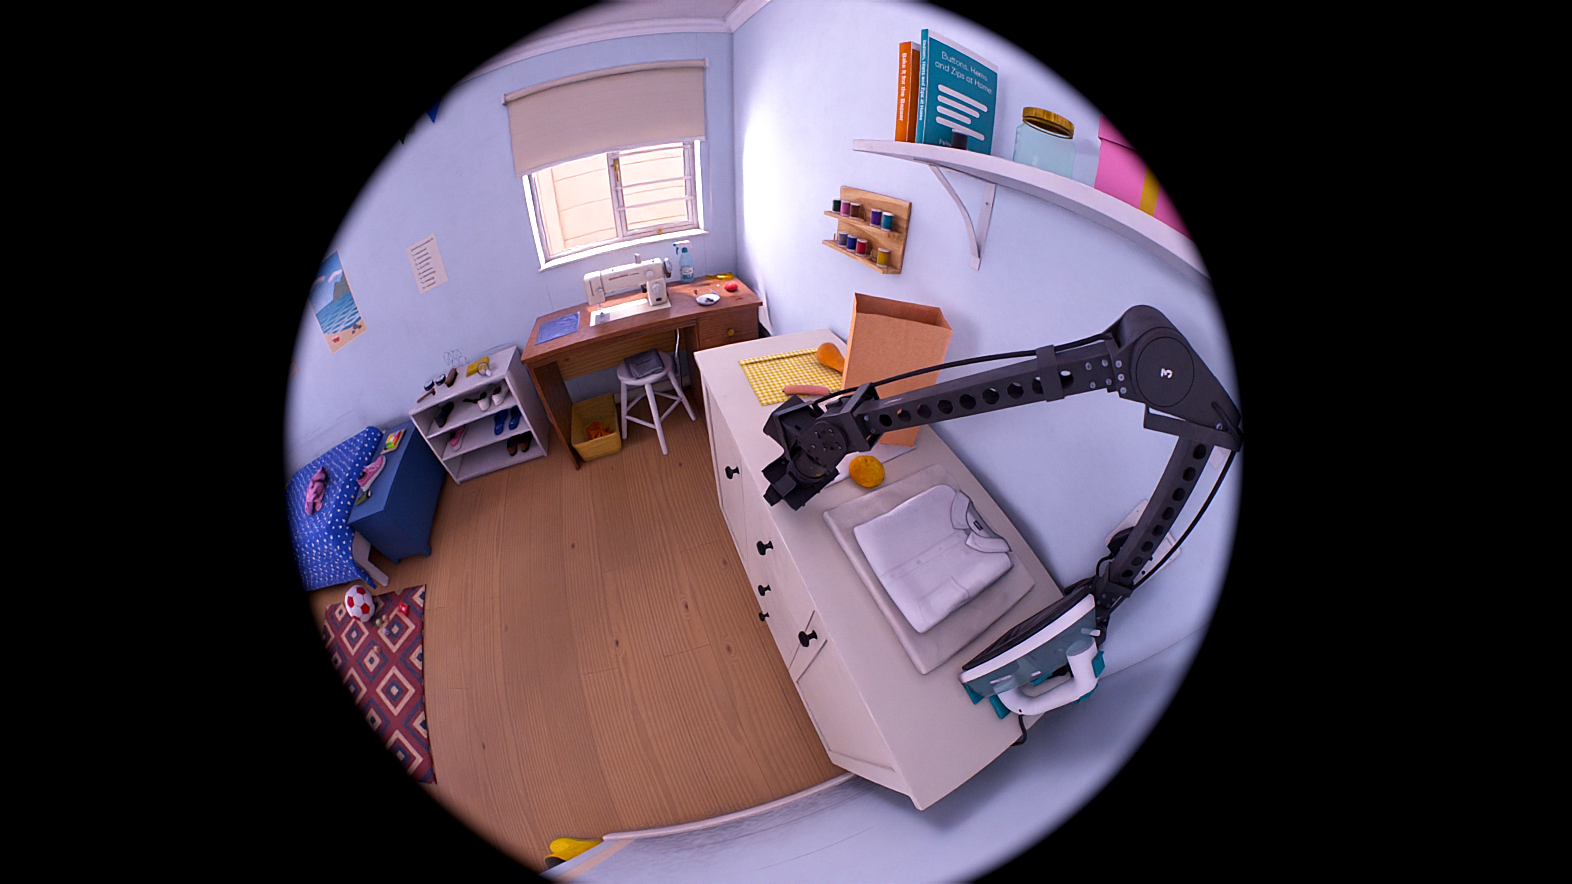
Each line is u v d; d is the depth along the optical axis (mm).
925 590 501
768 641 1260
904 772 335
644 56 862
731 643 1253
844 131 704
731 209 1661
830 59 569
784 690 1121
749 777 880
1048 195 249
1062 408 472
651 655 1201
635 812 740
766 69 840
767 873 312
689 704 1074
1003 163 235
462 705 886
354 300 919
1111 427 380
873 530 574
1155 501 212
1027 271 451
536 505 1675
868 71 501
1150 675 238
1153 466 309
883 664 461
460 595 1259
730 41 910
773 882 273
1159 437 293
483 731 834
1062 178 183
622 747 925
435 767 615
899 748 364
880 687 436
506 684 1015
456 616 1178
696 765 905
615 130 1115
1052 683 384
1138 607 331
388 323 1152
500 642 1142
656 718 1024
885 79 480
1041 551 569
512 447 1837
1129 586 263
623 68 855
